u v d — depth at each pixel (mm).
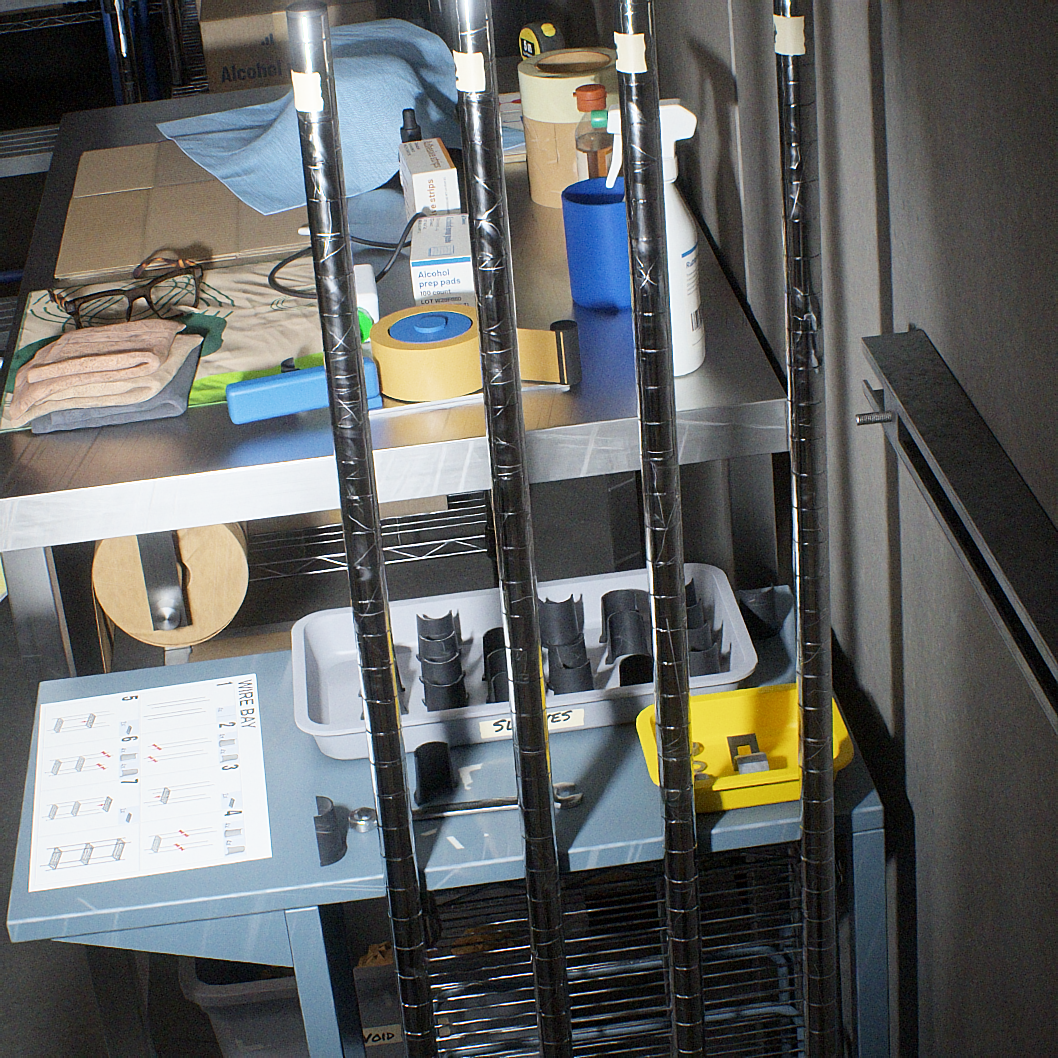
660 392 1632
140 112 3126
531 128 2615
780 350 2209
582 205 2315
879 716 1956
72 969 3032
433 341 2184
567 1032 1843
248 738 1987
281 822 1872
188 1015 2695
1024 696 1473
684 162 2677
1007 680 1512
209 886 1803
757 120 2164
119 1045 2375
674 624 1704
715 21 2323
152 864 1835
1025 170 1317
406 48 2994
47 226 2753
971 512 1378
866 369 1829
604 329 2316
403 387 2191
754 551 2209
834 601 2098
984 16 1354
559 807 1852
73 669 2223
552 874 1781
